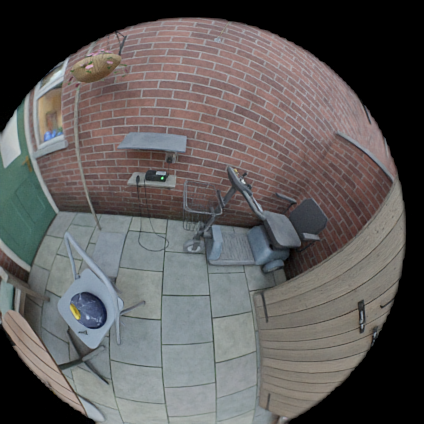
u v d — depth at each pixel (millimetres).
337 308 297
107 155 838
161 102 572
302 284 622
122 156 877
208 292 1113
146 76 377
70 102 311
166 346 743
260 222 1678
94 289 538
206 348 779
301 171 976
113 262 1074
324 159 770
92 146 730
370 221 179
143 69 320
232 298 1110
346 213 602
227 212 1503
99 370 412
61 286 749
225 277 1240
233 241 1334
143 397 347
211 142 850
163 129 747
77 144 566
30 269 625
